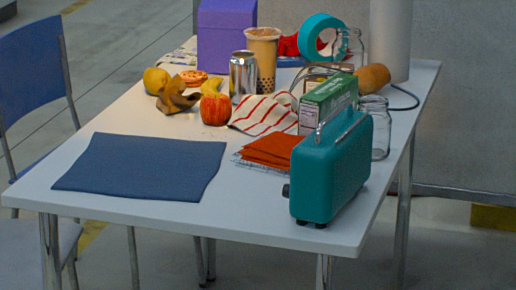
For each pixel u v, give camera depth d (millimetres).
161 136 2526
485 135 3663
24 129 4657
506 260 3615
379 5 2844
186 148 2448
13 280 2510
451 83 3636
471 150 3694
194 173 2319
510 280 3486
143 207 2171
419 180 3783
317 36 2986
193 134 2541
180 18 6325
